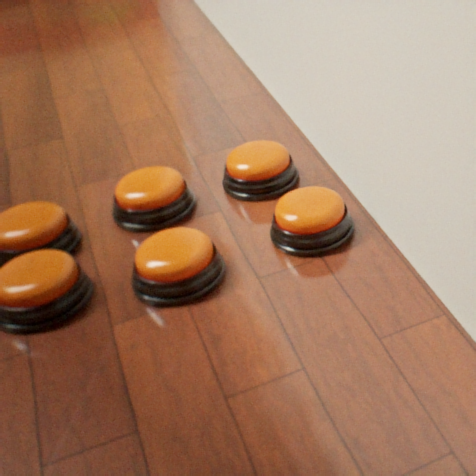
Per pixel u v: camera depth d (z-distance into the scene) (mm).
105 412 636
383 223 841
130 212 846
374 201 849
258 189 895
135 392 654
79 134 1050
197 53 1286
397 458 592
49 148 1018
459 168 639
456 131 627
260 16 1091
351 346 696
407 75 687
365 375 666
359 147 850
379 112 770
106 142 1029
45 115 1100
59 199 912
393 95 727
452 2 580
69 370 676
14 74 1225
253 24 1138
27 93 1164
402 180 760
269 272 788
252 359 684
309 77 953
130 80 1198
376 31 726
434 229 718
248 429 618
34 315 712
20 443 610
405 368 672
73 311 732
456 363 676
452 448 599
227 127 1060
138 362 683
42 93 1163
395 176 774
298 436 611
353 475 580
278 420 625
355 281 774
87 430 620
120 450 603
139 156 996
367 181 854
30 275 724
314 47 906
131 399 647
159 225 851
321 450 600
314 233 805
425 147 690
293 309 740
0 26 1411
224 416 630
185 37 1349
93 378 668
